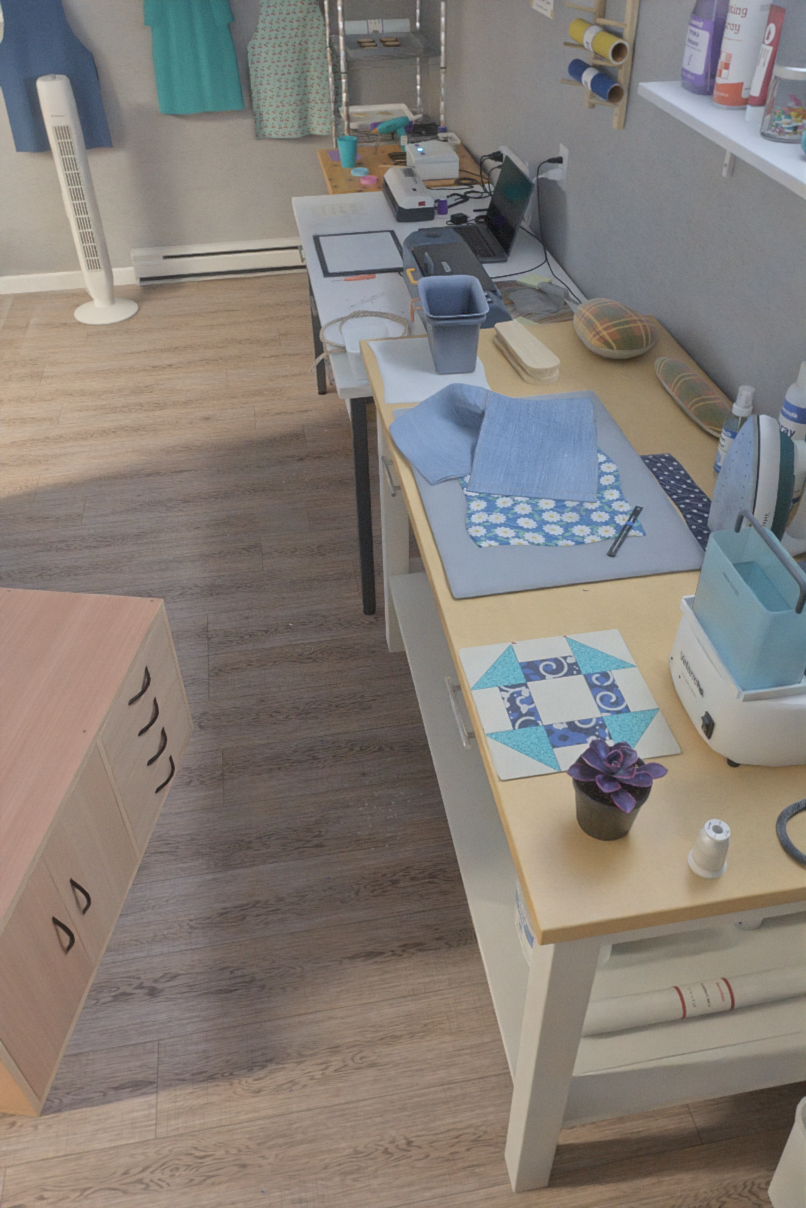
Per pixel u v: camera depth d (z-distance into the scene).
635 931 1.108
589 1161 1.640
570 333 2.133
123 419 3.691
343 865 2.109
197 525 3.131
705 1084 1.468
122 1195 1.609
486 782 1.931
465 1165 1.638
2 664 1.989
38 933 1.658
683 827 1.094
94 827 1.862
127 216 4.565
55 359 4.111
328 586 2.873
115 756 1.941
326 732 2.416
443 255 2.504
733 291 1.839
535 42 2.833
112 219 4.562
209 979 1.906
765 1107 1.704
